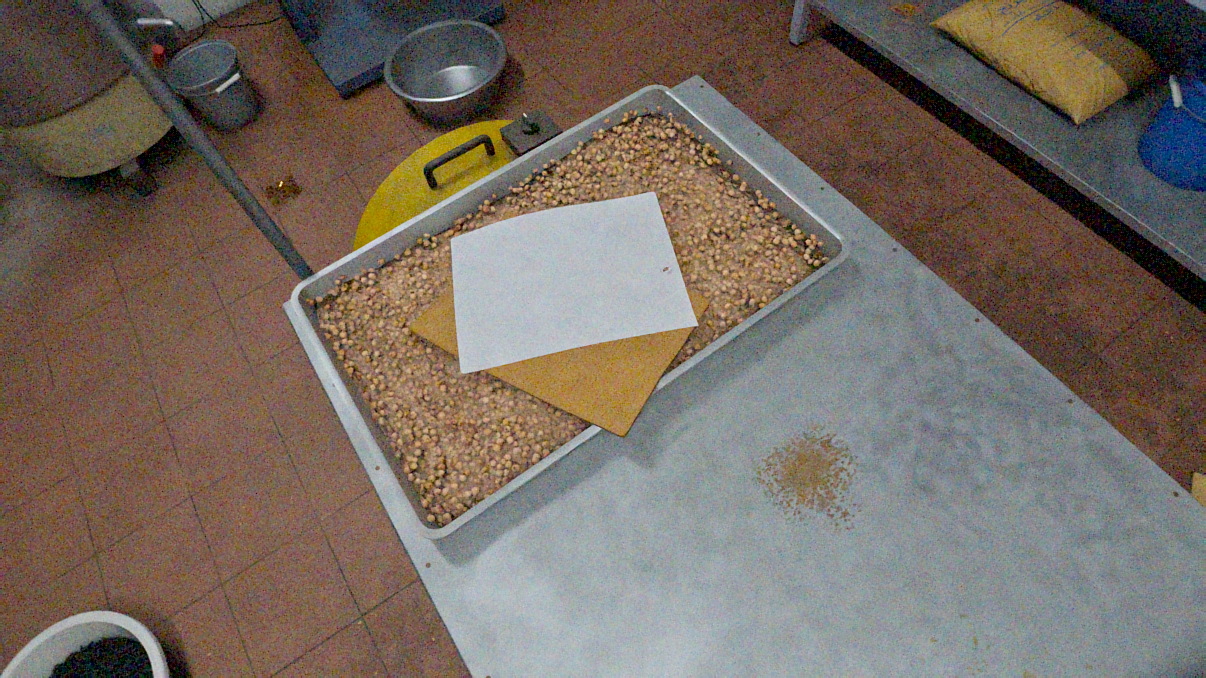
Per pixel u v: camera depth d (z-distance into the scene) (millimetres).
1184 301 1639
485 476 717
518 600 675
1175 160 1527
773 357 782
